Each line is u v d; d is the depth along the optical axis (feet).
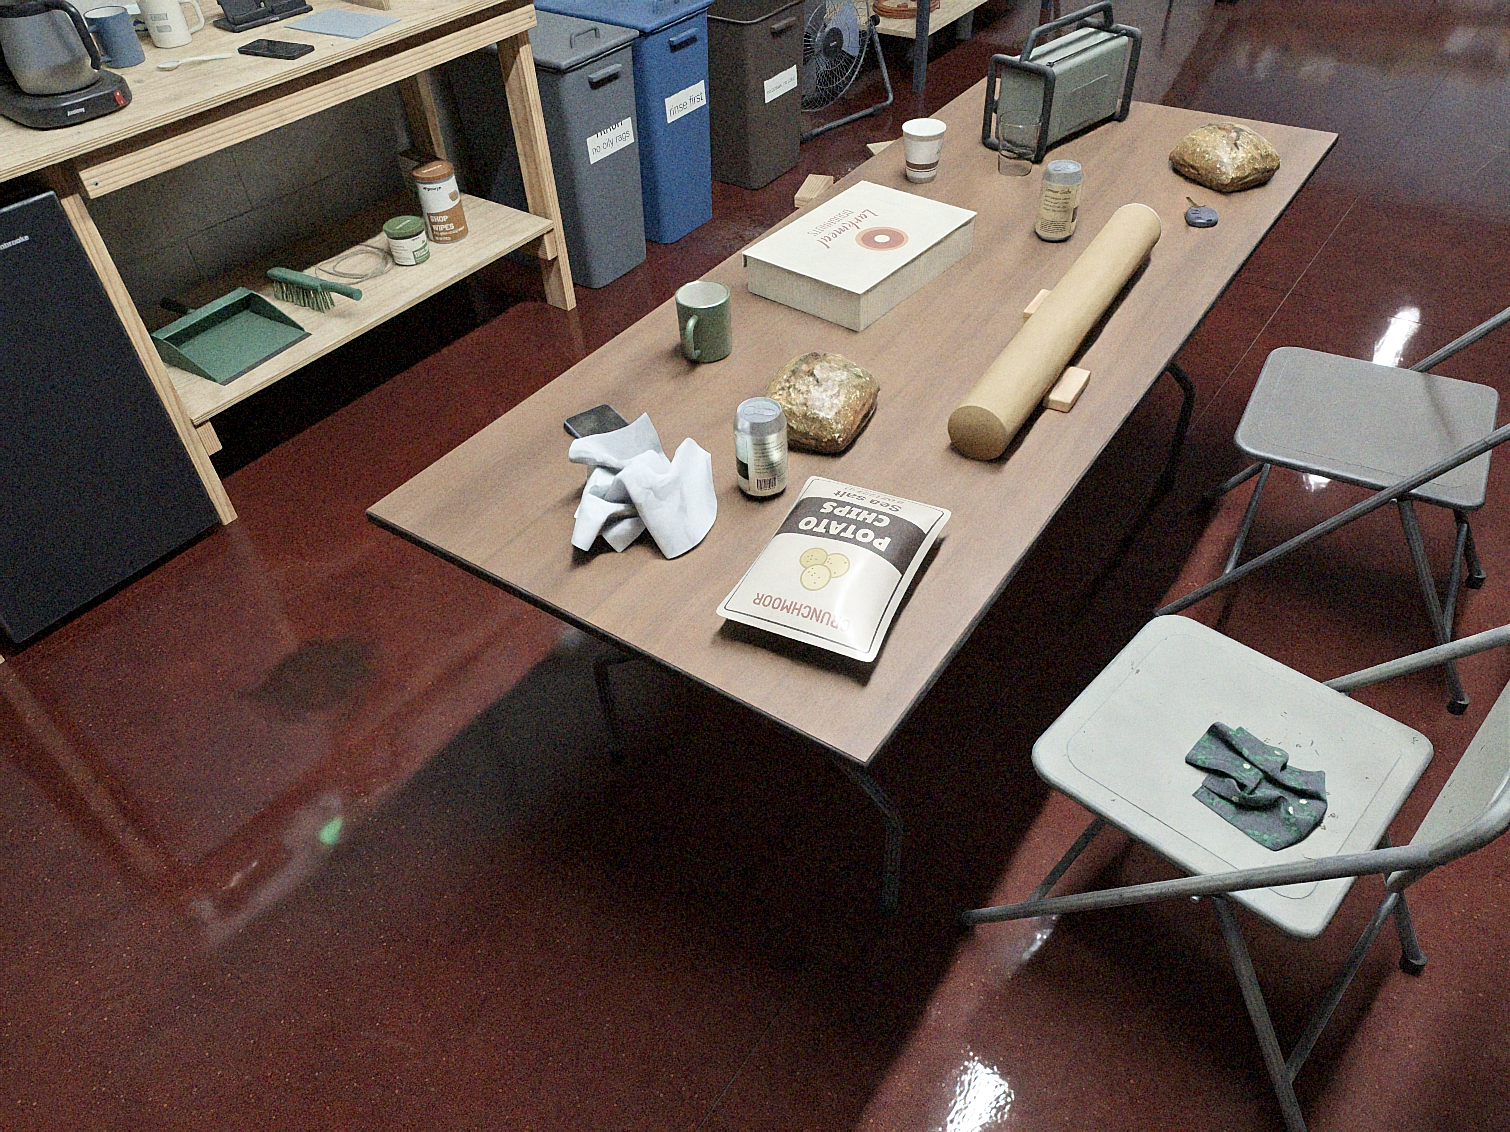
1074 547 7.866
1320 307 10.150
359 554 8.161
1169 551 7.790
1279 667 5.039
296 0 8.204
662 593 4.186
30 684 7.325
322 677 7.248
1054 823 6.162
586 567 4.316
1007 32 16.361
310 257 9.750
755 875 5.999
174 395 7.759
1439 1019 5.281
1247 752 4.605
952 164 7.035
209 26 8.127
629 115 10.395
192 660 7.420
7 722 7.086
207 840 6.340
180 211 9.103
